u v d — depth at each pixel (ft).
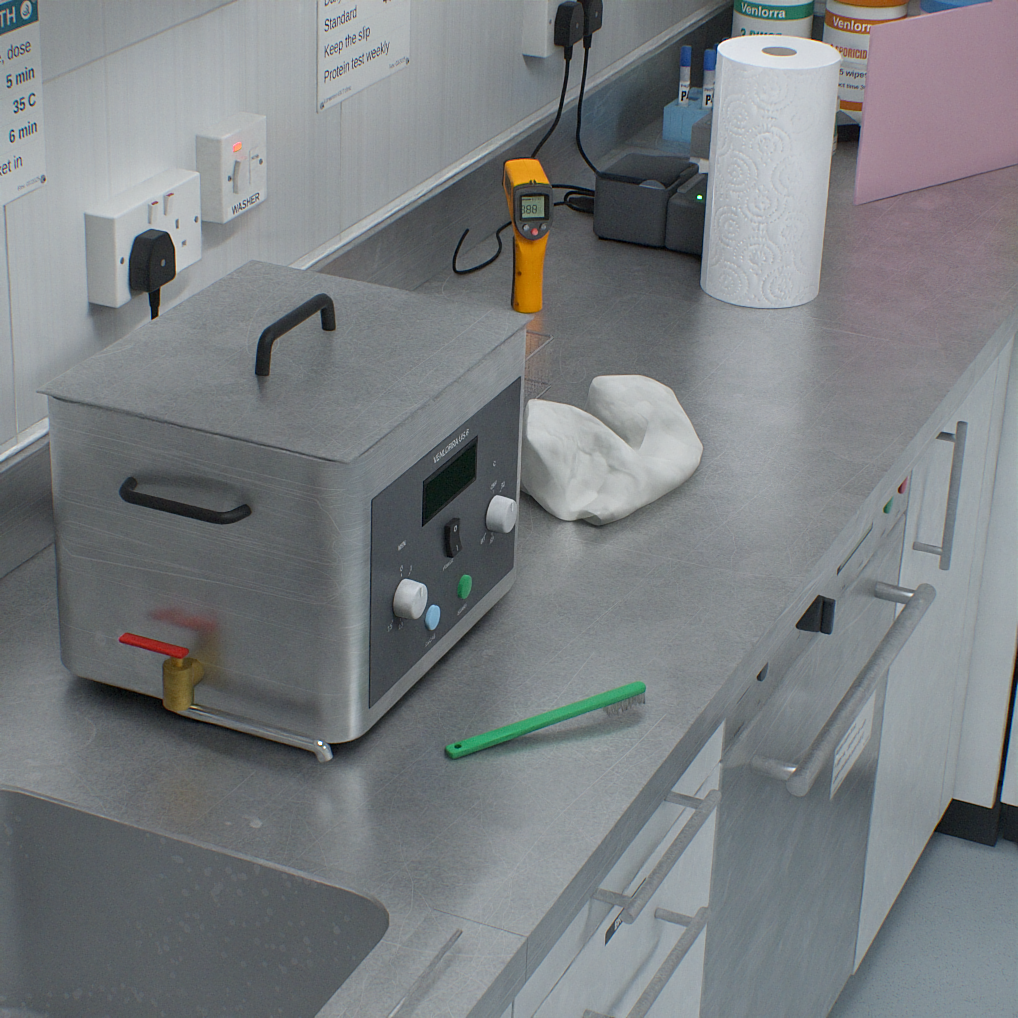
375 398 6.242
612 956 6.751
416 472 6.248
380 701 6.357
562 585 7.189
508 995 5.597
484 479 6.679
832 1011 10.230
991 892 11.045
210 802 6.092
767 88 8.884
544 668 6.748
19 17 6.668
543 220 8.968
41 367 7.148
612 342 8.889
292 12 8.072
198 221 7.591
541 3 9.754
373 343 6.570
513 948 5.595
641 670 6.757
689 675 6.742
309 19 8.189
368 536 6.072
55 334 7.179
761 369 8.711
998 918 10.867
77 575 6.390
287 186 8.294
